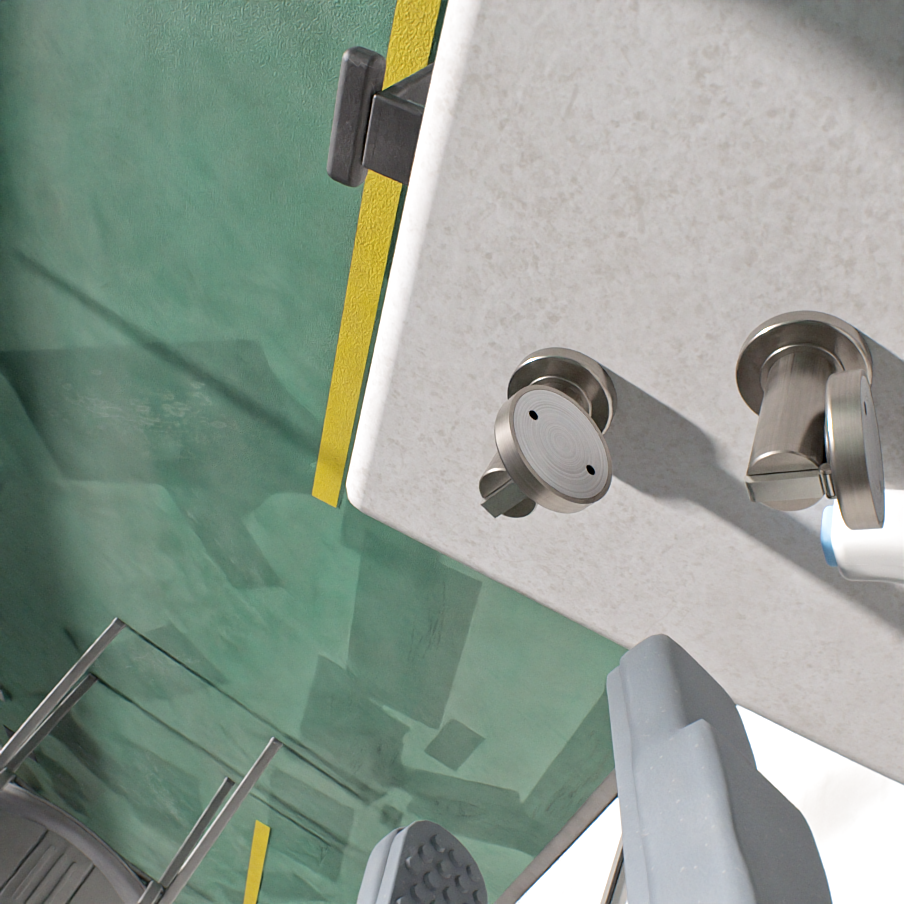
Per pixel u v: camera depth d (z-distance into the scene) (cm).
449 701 165.9
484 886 13.8
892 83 23.9
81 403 157.8
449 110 30.5
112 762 274.3
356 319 117.2
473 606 144.9
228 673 198.7
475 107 30.0
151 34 103.4
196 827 222.8
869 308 28.3
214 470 152.8
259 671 191.6
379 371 39.8
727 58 25.6
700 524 36.9
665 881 7.9
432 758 182.2
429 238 34.0
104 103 113.1
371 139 35.2
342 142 35.9
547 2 26.8
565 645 140.7
